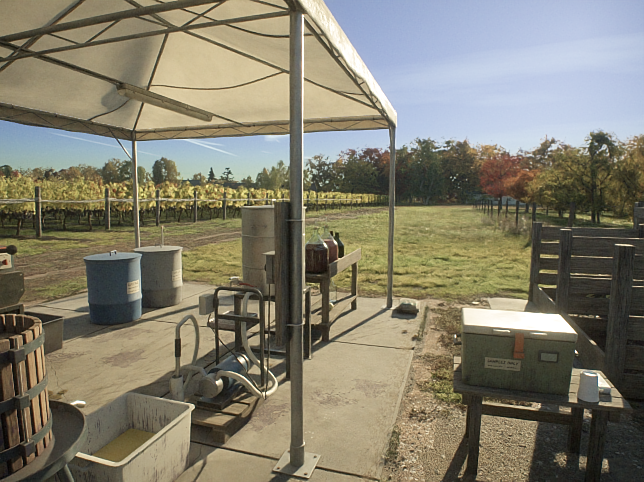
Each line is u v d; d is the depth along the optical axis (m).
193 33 3.665
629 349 2.462
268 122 5.000
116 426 1.907
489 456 1.980
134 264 4.132
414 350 3.438
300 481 1.805
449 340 3.645
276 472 1.865
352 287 4.674
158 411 1.936
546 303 4.315
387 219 24.183
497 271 6.897
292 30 1.706
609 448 2.017
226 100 4.563
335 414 2.389
